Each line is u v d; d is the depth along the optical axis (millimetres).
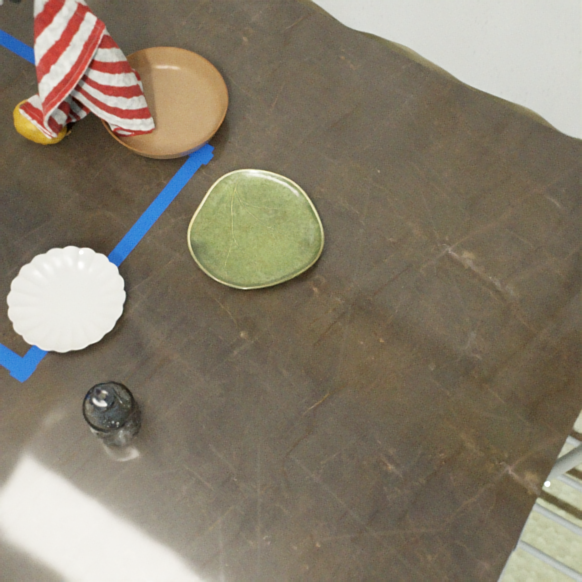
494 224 1251
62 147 1292
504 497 1088
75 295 1178
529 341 1176
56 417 1118
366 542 1061
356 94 1344
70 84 1122
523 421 1129
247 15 1405
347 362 1157
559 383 1152
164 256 1219
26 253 1216
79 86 1198
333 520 1071
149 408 1125
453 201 1266
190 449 1104
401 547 1060
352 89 1348
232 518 1069
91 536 1058
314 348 1165
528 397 1143
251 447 1106
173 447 1104
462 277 1214
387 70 1364
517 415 1132
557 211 1262
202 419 1120
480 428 1124
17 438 1106
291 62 1367
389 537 1064
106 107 1216
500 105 1339
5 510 1070
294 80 1353
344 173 1283
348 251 1228
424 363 1159
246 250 1215
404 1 1305
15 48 1365
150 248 1224
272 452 1104
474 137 1314
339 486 1088
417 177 1283
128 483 1085
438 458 1106
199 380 1142
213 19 1400
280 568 1046
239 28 1393
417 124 1322
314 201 1262
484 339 1176
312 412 1127
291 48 1379
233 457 1100
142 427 1114
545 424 1128
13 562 1045
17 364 1147
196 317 1180
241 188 1258
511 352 1169
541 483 1096
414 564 1052
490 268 1221
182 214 1248
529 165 1294
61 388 1135
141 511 1071
